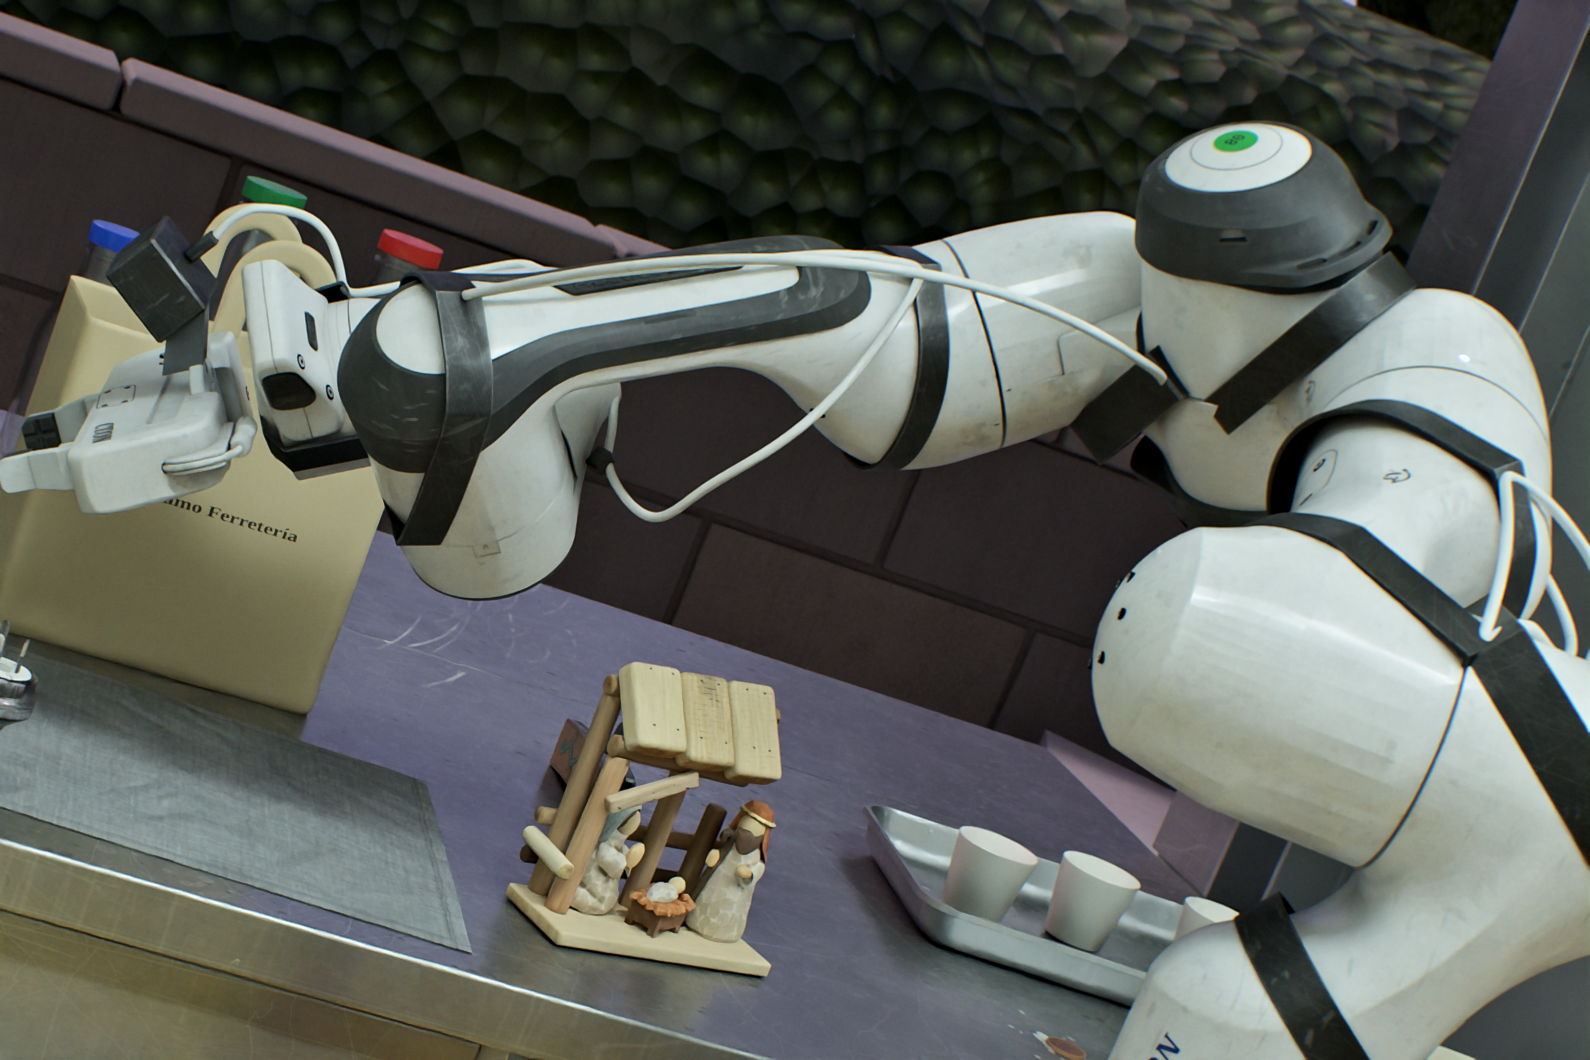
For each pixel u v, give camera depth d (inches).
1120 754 144.81
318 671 69.02
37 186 128.22
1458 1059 69.58
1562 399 78.35
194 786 61.25
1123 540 141.18
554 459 56.39
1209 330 53.20
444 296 53.86
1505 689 42.62
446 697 75.73
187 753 63.20
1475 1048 73.92
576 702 80.23
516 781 70.65
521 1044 57.32
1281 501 50.51
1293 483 50.62
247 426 58.23
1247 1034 44.04
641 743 59.65
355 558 68.24
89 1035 56.59
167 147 128.52
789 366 55.25
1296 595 43.17
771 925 66.97
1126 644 43.94
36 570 66.72
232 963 55.87
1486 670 42.77
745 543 138.35
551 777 72.11
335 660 75.23
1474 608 45.12
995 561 140.54
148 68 131.17
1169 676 43.28
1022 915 75.73
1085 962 70.22
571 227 131.66
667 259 49.93
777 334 54.75
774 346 54.92
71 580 67.00
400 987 56.55
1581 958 70.82
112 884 55.00
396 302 54.64
